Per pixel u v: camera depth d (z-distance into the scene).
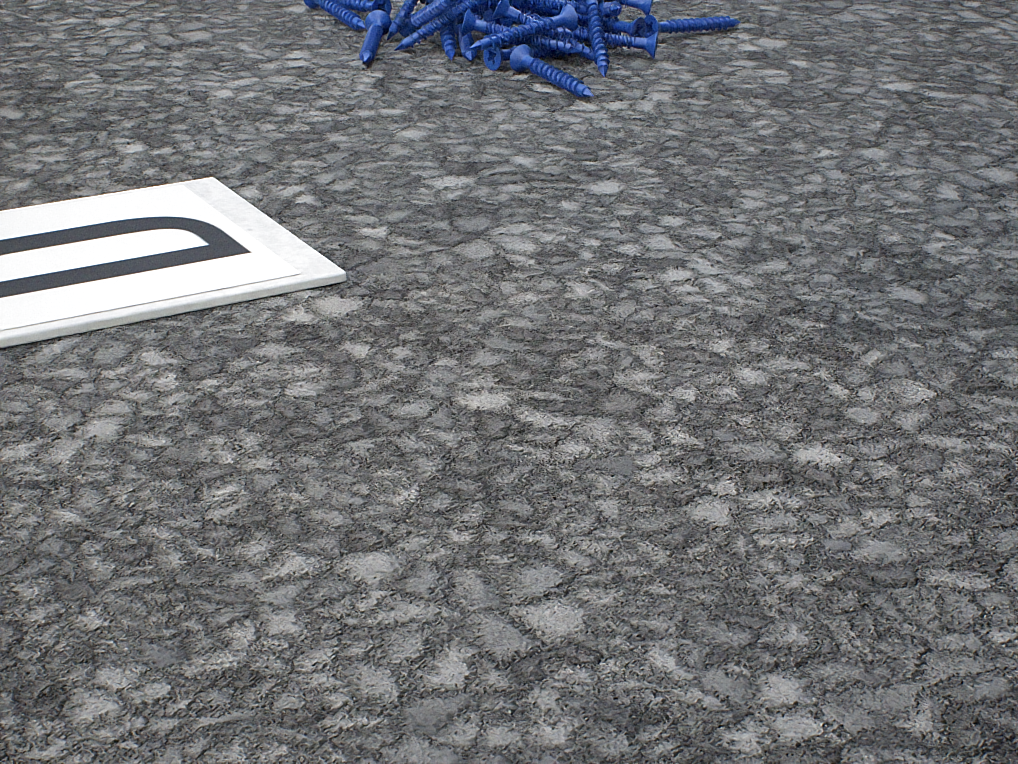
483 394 0.613
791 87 0.927
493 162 0.817
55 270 0.686
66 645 0.479
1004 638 0.491
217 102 0.885
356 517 0.540
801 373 0.633
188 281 0.680
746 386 0.623
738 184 0.799
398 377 0.623
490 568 0.517
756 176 0.809
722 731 0.452
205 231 0.724
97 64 0.936
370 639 0.484
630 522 0.541
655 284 0.699
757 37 1.007
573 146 0.839
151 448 0.575
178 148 0.825
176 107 0.877
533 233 0.743
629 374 0.629
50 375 0.619
